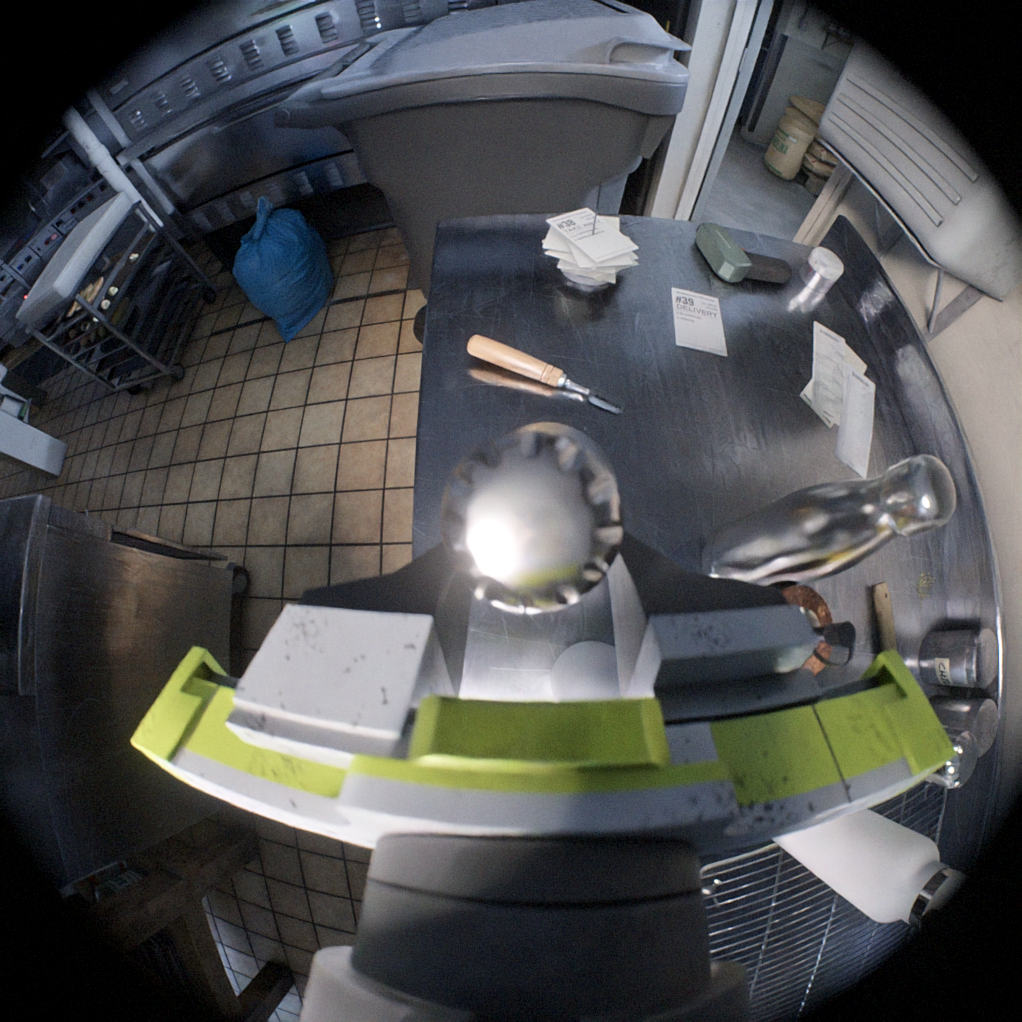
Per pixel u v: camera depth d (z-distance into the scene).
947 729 0.131
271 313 1.446
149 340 1.299
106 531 0.627
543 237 0.499
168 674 0.765
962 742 0.112
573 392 0.420
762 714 0.064
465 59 0.415
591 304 0.456
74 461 1.530
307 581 1.267
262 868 0.955
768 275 0.447
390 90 0.450
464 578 0.084
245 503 1.362
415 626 0.077
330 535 1.308
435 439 0.413
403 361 1.490
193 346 1.648
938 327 0.312
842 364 0.420
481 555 0.079
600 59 0.403
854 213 0.402
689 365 0.425
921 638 0.312
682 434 0.401
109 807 0.443
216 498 1.378
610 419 0.409
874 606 0.328
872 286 0.397
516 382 0.427
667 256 0.481
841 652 0.323
